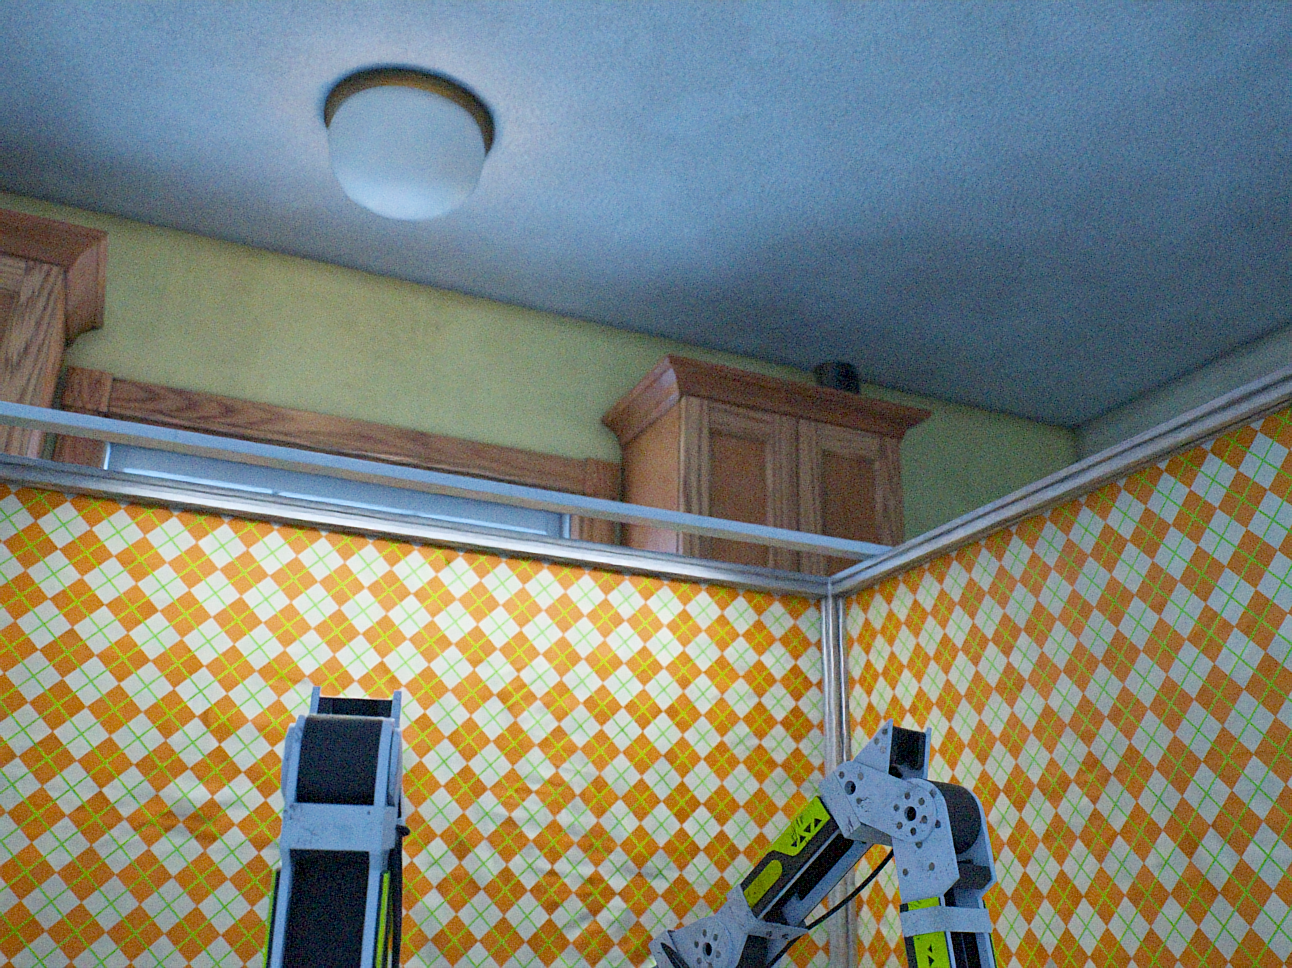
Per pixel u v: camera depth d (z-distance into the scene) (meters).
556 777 1.709
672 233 2.458
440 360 2.637
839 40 1.921
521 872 1.649
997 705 1.579
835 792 1.036
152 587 1.575
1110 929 1.347
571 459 2.672
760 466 2.509
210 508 1.616
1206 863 1.245
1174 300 2.665
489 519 2.670
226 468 2.475
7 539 1.525
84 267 2.115
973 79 2.001
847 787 1.034
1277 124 2.091
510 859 1.649
